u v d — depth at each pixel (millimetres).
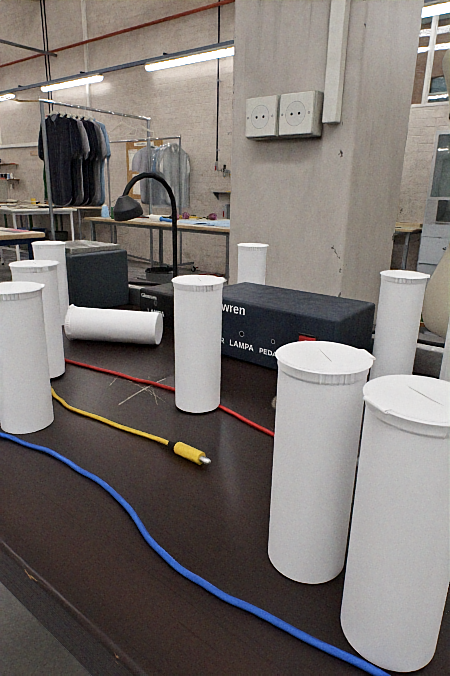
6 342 409
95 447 417
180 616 253
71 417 471
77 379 565
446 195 4109
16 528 316
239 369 609
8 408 429
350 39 958
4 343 410
